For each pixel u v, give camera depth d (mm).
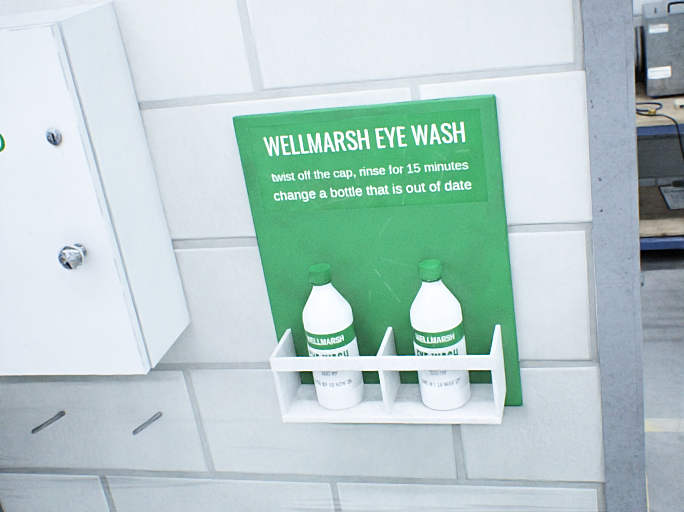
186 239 1305
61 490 1567
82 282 1185
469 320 1240
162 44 1191
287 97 1183
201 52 1183
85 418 1487
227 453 1450
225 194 1259
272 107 1191
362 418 1245
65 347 1236
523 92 1109
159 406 1442
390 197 1192
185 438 1457
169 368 1409
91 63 1121
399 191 1185
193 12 1164
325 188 1207
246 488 1472
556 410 1283
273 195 1229
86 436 1503
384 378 1216
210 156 1241
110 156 1155
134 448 1490
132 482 1523
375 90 1153
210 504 1504
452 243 1199
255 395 1390
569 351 1240
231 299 1330
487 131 1127
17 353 1259
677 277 4029
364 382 1320
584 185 1140
